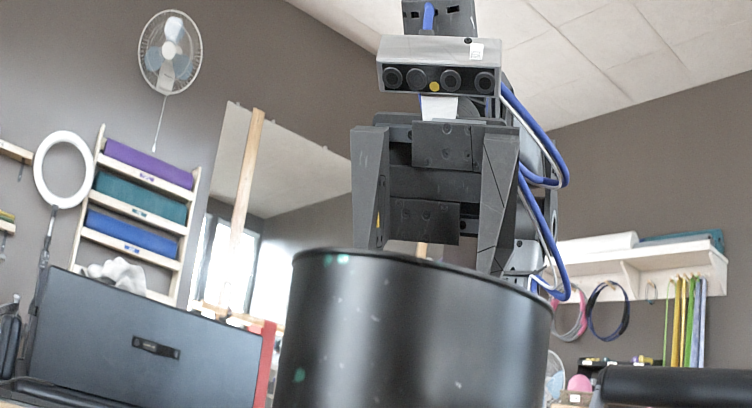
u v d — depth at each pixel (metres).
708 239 3.513
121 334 1.641
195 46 3.929
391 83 0.414
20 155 3.033
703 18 3.472
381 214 0.402
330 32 4.626
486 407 0.166
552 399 4.361
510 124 0.593
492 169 0.373
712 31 3.551
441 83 0.405
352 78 4.716
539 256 0.740
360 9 4.336
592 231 4.705
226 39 4.077
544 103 4.972
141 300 1.690
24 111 3.206
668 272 4.005
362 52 4.800
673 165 4.179
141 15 3.706
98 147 3.322
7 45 3.166
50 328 1.515
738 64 3.772
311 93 4.471
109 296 1.630
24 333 2.929
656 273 4.088
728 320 3.552
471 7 0.469
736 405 0.830
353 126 4.679
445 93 0.412
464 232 0.435
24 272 3.135
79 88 3.422
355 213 0.375
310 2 4.377
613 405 4.150
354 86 4.720
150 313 1.703
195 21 3.942
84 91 3.441
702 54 3.797
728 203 3.733
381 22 4.436
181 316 1.763
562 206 5.043
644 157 4.422
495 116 0.544
